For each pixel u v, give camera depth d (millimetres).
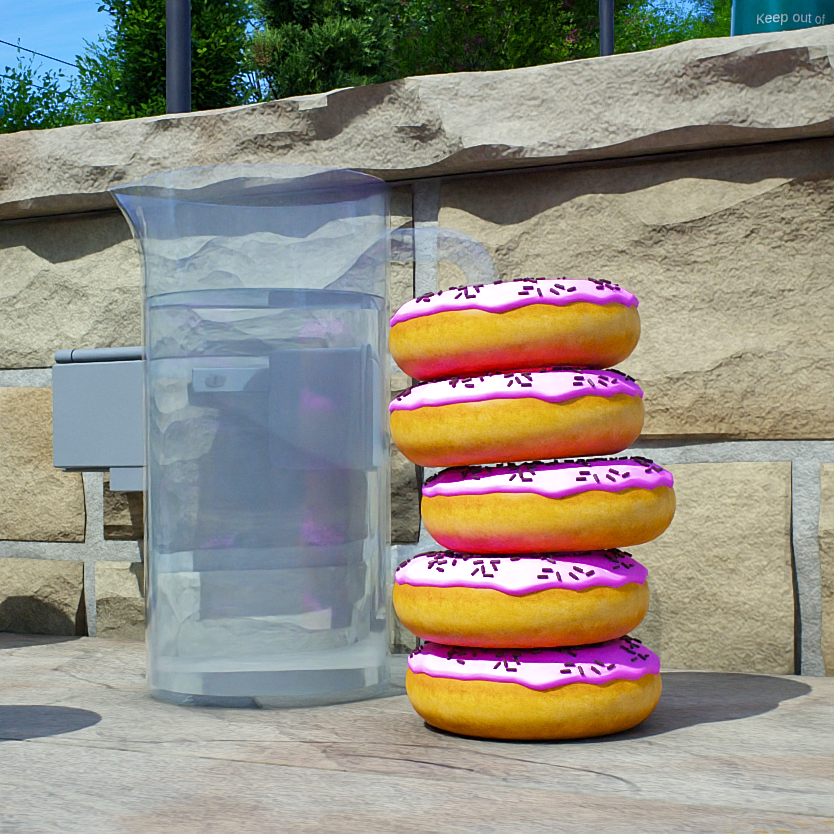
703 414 798
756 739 598
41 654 884
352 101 872
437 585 598
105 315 976
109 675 794
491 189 857
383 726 635
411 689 622
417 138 858
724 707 675
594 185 829
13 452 1007
